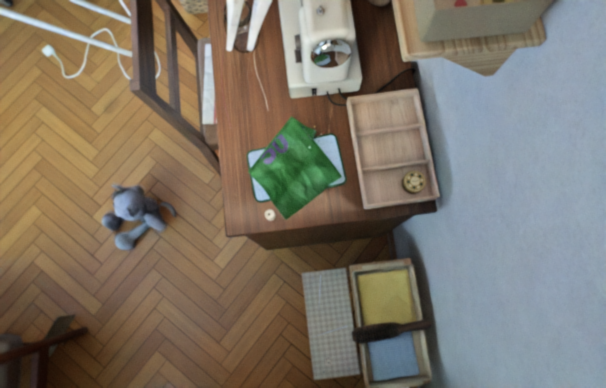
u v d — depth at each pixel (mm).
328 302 1512
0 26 1995
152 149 1870
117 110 1908
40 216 1814
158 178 1844
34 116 1905
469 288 961
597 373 548
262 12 702
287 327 1717
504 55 662
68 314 1734
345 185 1073
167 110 1146
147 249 1783
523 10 518
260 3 691
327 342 1485
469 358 1015
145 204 1646
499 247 786
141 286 1753
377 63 1139
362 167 1012
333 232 1399
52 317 1731
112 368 1690
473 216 890
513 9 514
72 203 1825
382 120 1035
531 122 632
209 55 1464
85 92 1926
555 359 643
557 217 595
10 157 1867
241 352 1699
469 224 917
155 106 1096
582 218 542
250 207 1064
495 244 802
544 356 673
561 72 549
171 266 1769
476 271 909
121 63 1953
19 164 1861
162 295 1746
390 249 1742
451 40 568
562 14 534
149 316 1729
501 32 563
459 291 1029
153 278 1759
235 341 1708
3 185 1842
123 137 1882
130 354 1700
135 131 1887
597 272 525
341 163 1081
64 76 1937
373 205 961
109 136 1884
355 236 1636
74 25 1994
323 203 1064
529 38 568
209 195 1828
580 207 543
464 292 996
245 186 1074
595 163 506
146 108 1909
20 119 1902
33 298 1746
